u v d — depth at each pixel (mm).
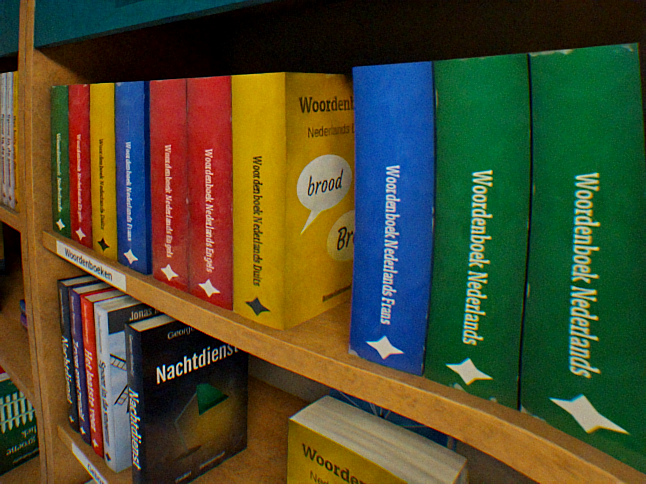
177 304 378
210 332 346
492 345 206
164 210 418
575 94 195
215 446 478
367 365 252
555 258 191
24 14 636
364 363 255
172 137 416
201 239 380
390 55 578
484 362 207
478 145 229
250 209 343
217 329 341
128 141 467
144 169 447
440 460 274
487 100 228
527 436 179
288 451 331
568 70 198
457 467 267
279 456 488
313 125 347
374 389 239
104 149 500
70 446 519
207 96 387
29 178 593
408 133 260
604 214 178
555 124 200
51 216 597
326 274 343
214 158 376
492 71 227
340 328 308
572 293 183
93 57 661
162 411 441
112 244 481
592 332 175
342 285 355
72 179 552
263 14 729
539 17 447
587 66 191
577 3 417
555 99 202
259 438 525
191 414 463
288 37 701
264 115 341
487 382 204
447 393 212
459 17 515
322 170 349
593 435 171
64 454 548
